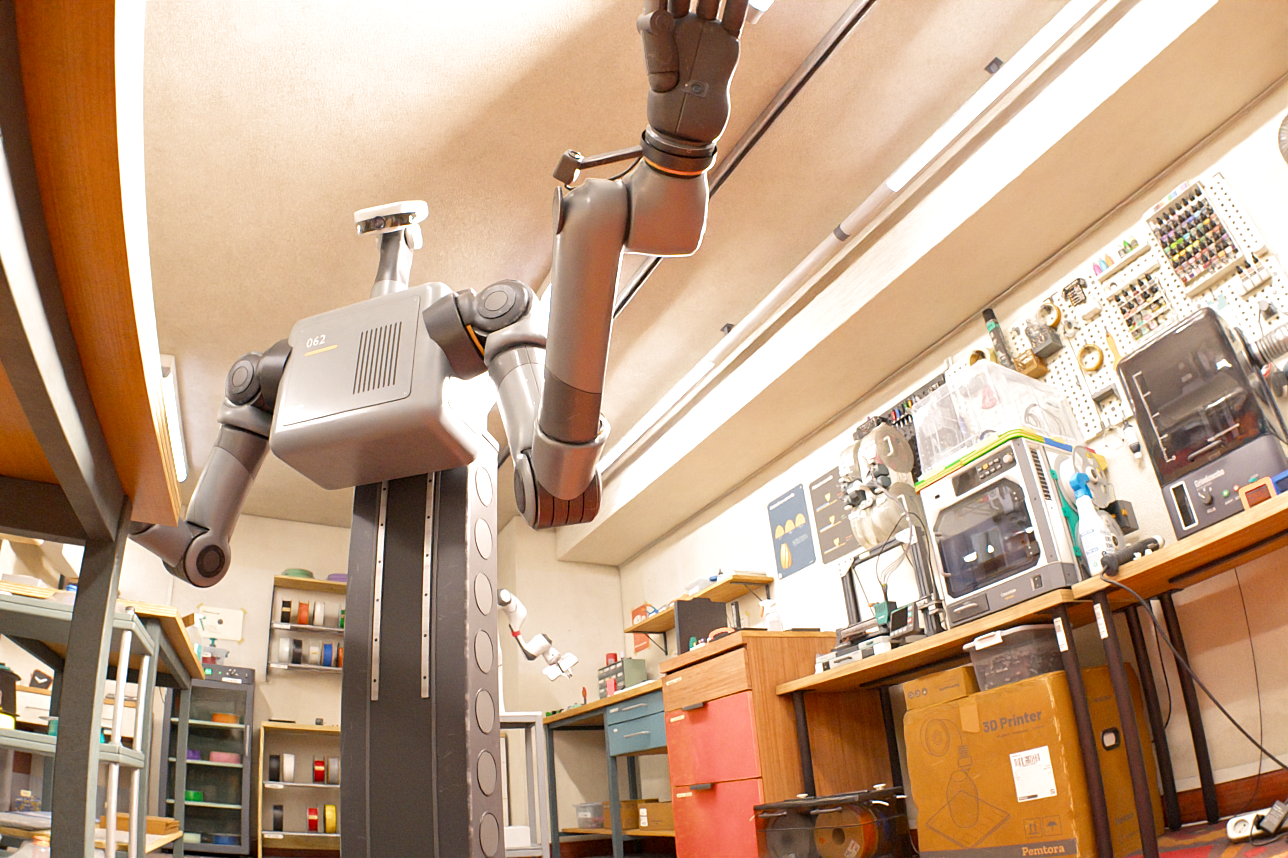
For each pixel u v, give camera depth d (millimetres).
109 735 3197
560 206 596
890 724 2642
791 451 3656
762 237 2691
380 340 979
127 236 380
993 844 1608
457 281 2783
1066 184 2054
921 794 1864
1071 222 2220
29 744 1180
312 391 971
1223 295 1750
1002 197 2116
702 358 3417
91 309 429
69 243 371
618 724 3519
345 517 4816
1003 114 2081
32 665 3513
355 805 891
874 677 2413
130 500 713
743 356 3299
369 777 903
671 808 3197
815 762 2493
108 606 640
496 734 986
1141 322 1975
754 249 2750
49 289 380
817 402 3261
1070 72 1839
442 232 2531
